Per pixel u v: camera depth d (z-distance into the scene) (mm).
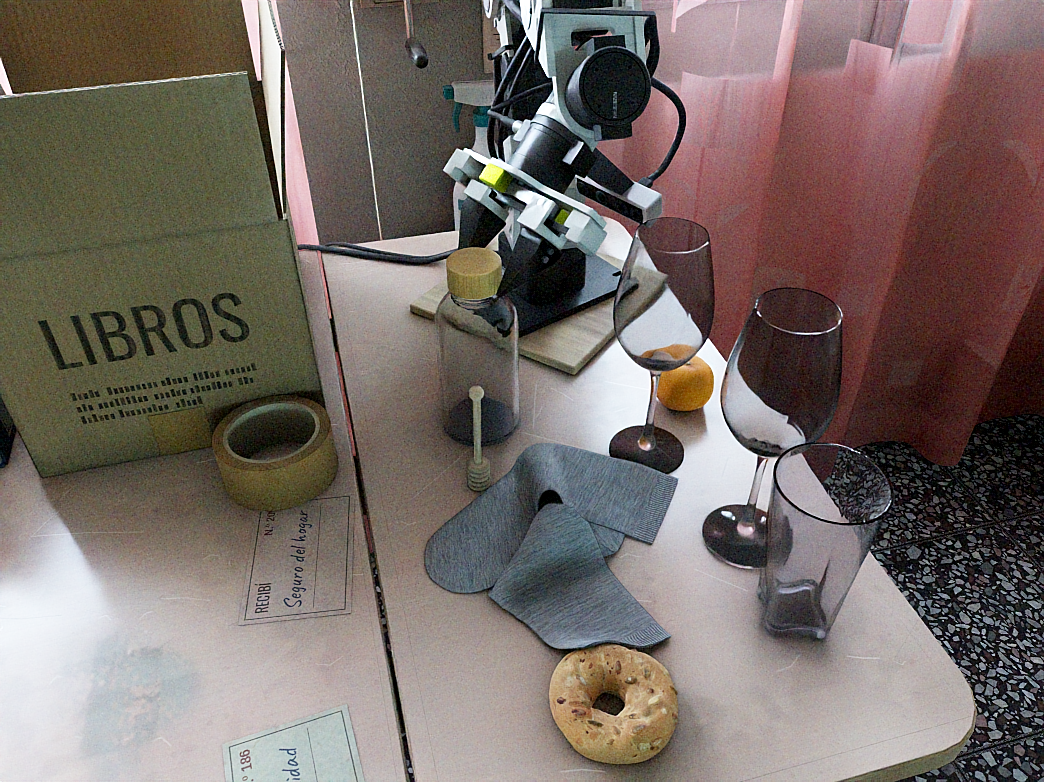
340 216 1365
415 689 612
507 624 654
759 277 1530
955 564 1643
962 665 1473
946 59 1216
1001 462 1858
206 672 623
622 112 637
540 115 705
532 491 722
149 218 659
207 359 751
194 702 605
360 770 565
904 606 666
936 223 1546
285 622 657
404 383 884
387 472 782
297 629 652
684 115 777
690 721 592
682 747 577
